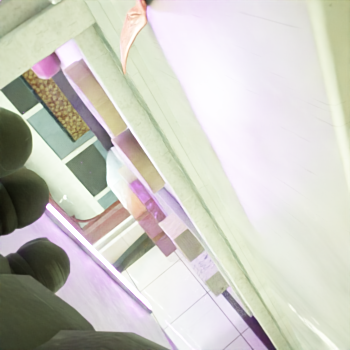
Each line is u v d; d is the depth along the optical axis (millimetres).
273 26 146
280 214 293
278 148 216
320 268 299
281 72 162
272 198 284
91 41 329
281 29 143
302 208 246
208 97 256
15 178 76
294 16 132
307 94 157
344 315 330
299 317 529
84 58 336
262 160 249
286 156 214
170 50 257
